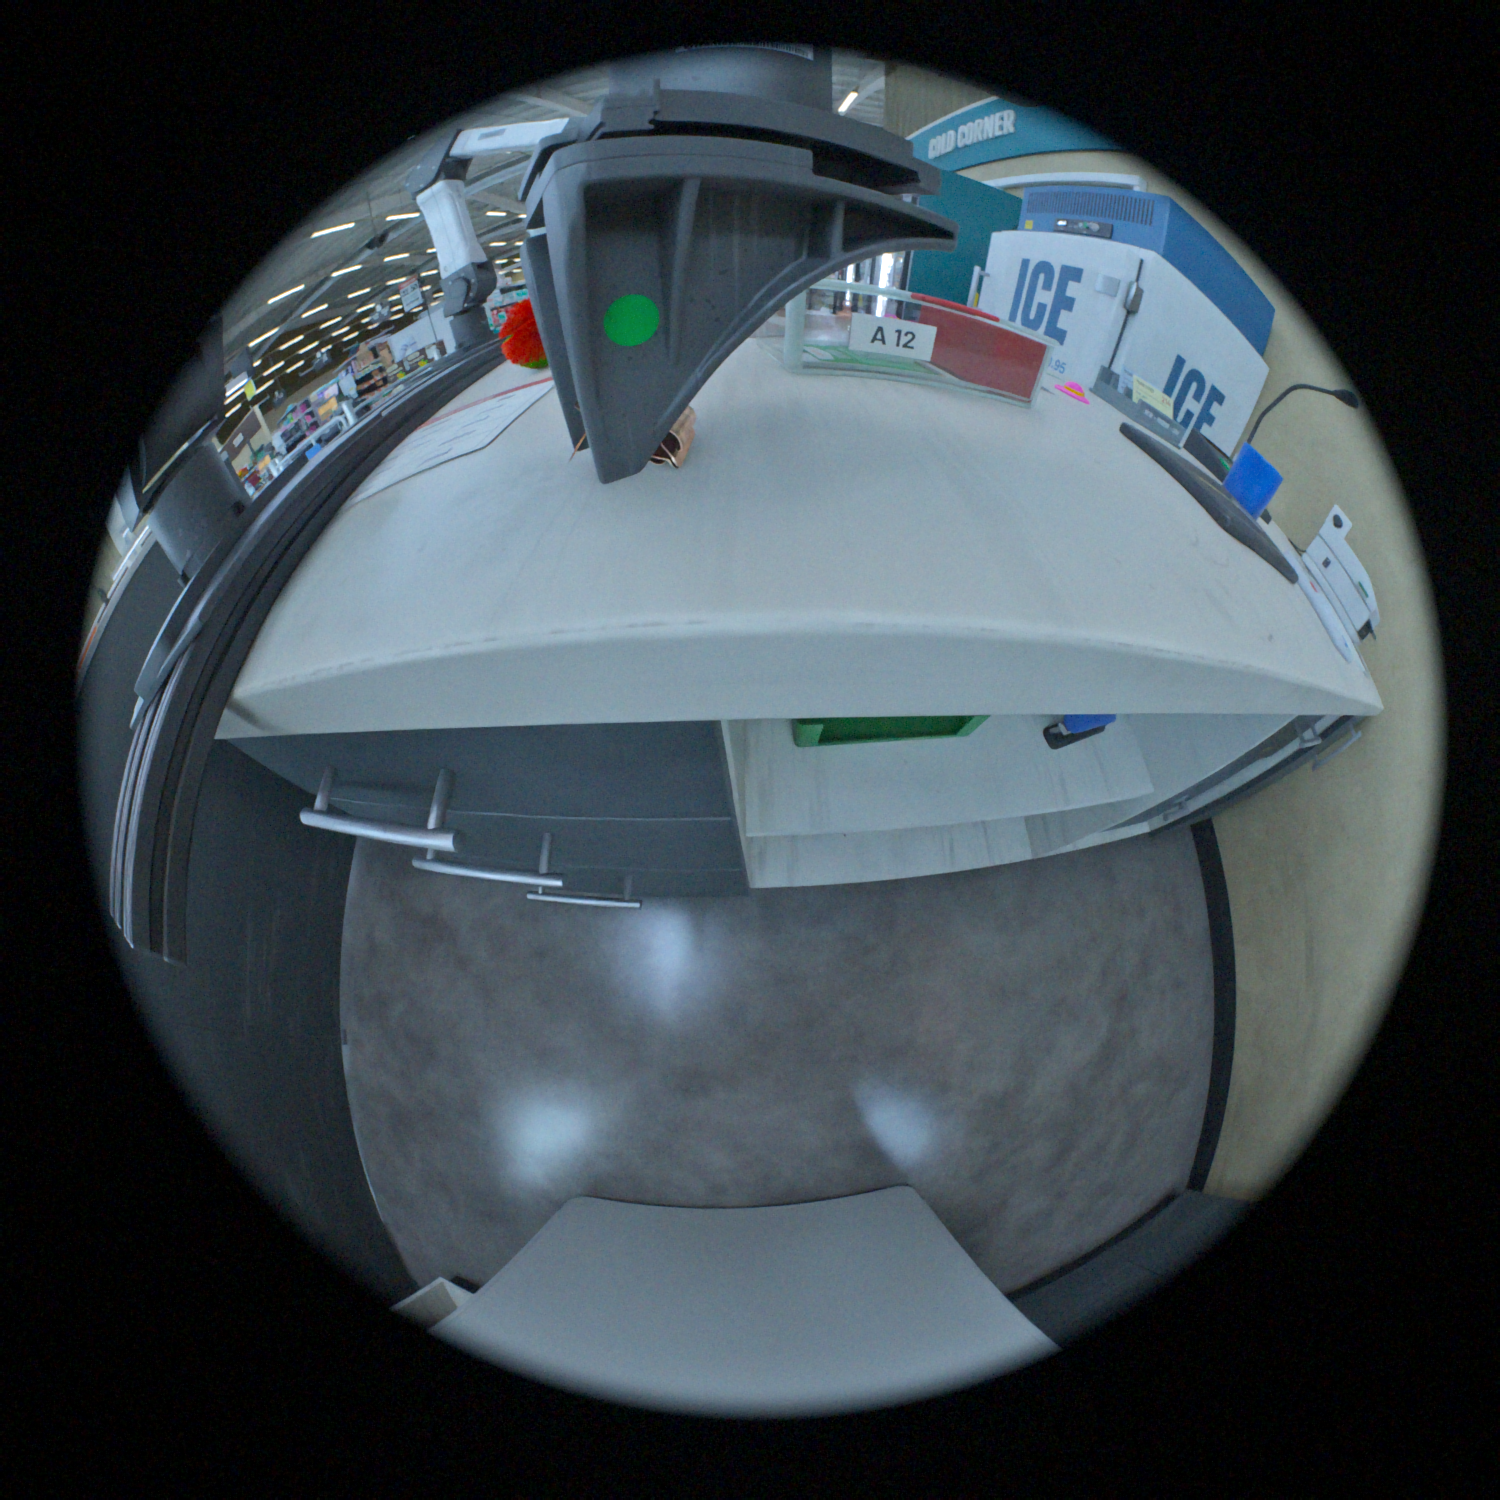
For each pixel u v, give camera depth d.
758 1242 0.370
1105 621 0.076
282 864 0.552
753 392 0.143
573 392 0.089
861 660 0.082
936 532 0.087
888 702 0.096
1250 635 0.084
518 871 0.277
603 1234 0.349
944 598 0.076
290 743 0.146
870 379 0.166
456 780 0.193
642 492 0.095
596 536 0.085
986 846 0.830
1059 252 0.344
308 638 0.076
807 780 0.485
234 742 0.140
